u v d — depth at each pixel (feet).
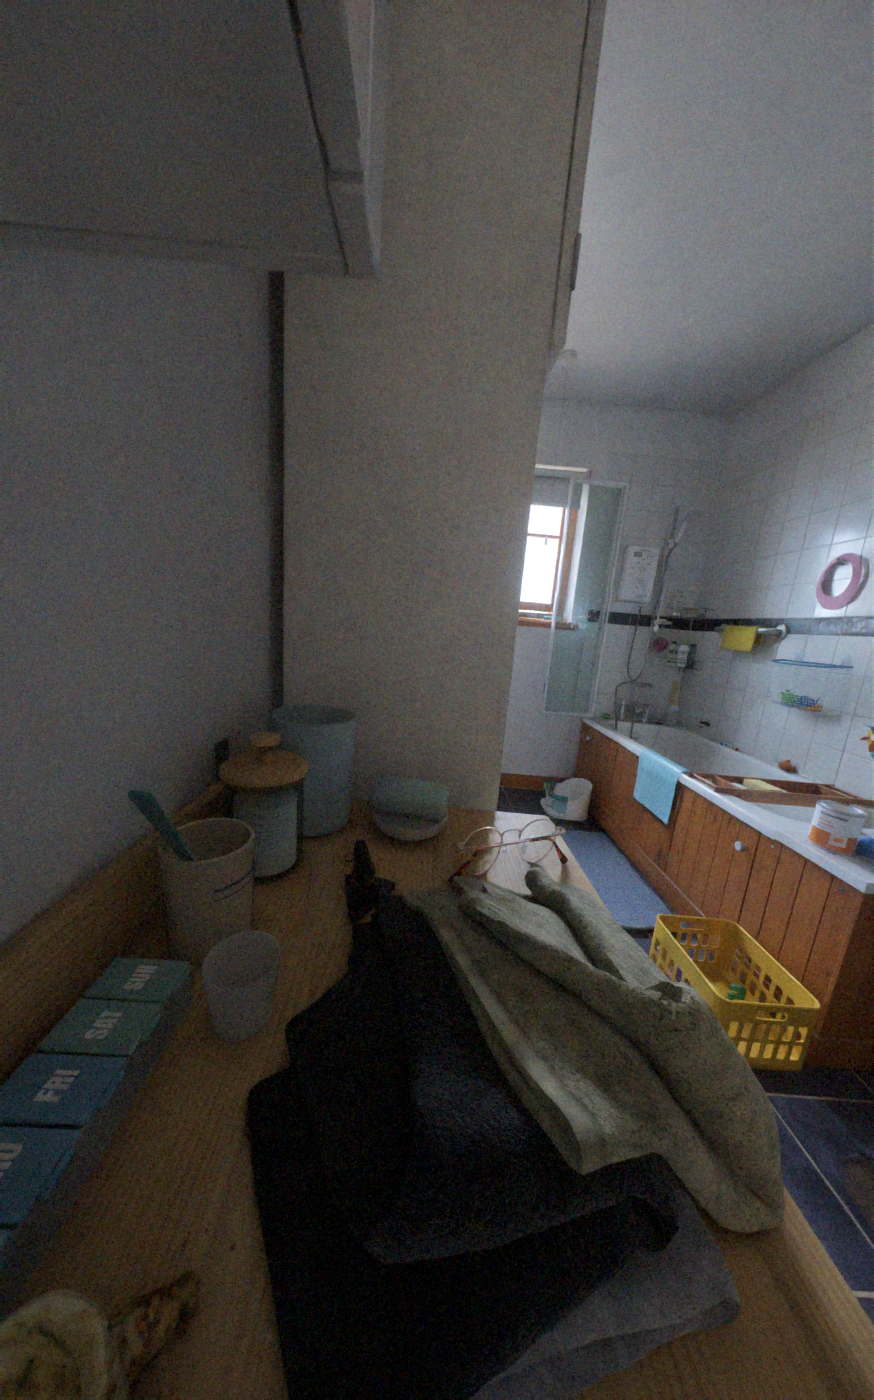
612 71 3.521
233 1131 0.609
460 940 0.745
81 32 0.364
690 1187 0.504
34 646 0.690
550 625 9.375
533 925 0.787
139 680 0.954
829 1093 3.667
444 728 1.789
